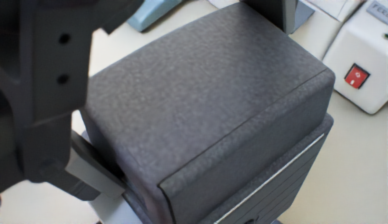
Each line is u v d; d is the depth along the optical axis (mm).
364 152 463
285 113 117
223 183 120
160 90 119
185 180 103
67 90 77
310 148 151
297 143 144
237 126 112
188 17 542
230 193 130
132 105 116
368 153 463
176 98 117
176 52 128
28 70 69
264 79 123
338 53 448
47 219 388
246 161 120
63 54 71
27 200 395
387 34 409
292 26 145
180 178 103
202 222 128
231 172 118
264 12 142
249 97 118
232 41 133
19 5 65
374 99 455
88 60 76
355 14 426
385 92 437
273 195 165
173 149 108
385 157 463
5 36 87
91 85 120
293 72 126
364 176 447
